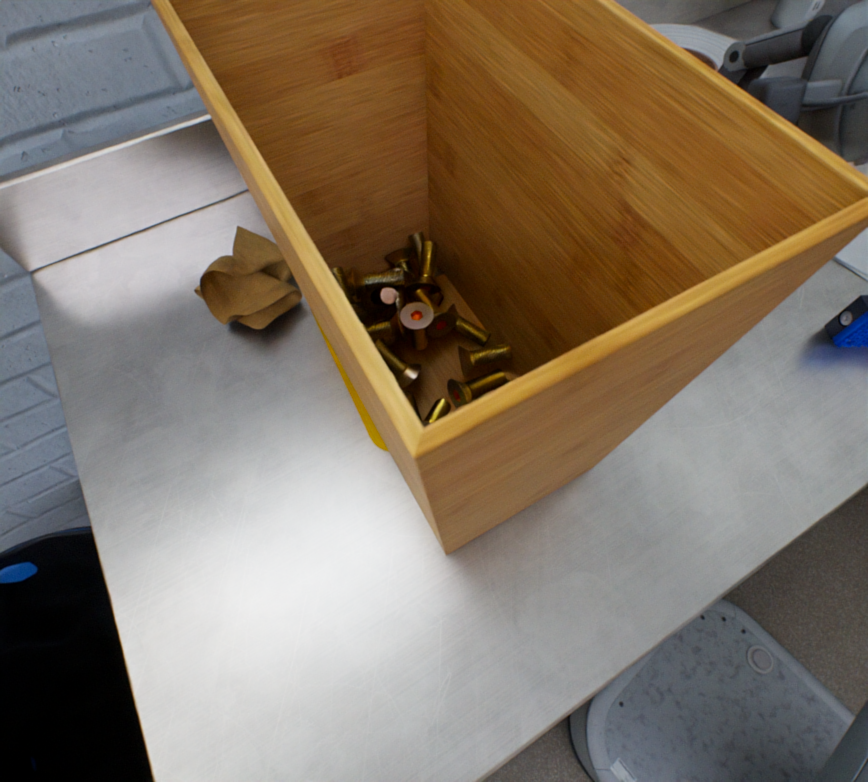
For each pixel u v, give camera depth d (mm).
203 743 337
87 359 487
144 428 451
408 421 120
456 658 360
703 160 203
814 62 249
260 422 452
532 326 397
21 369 719
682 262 235
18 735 749
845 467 426
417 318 445
